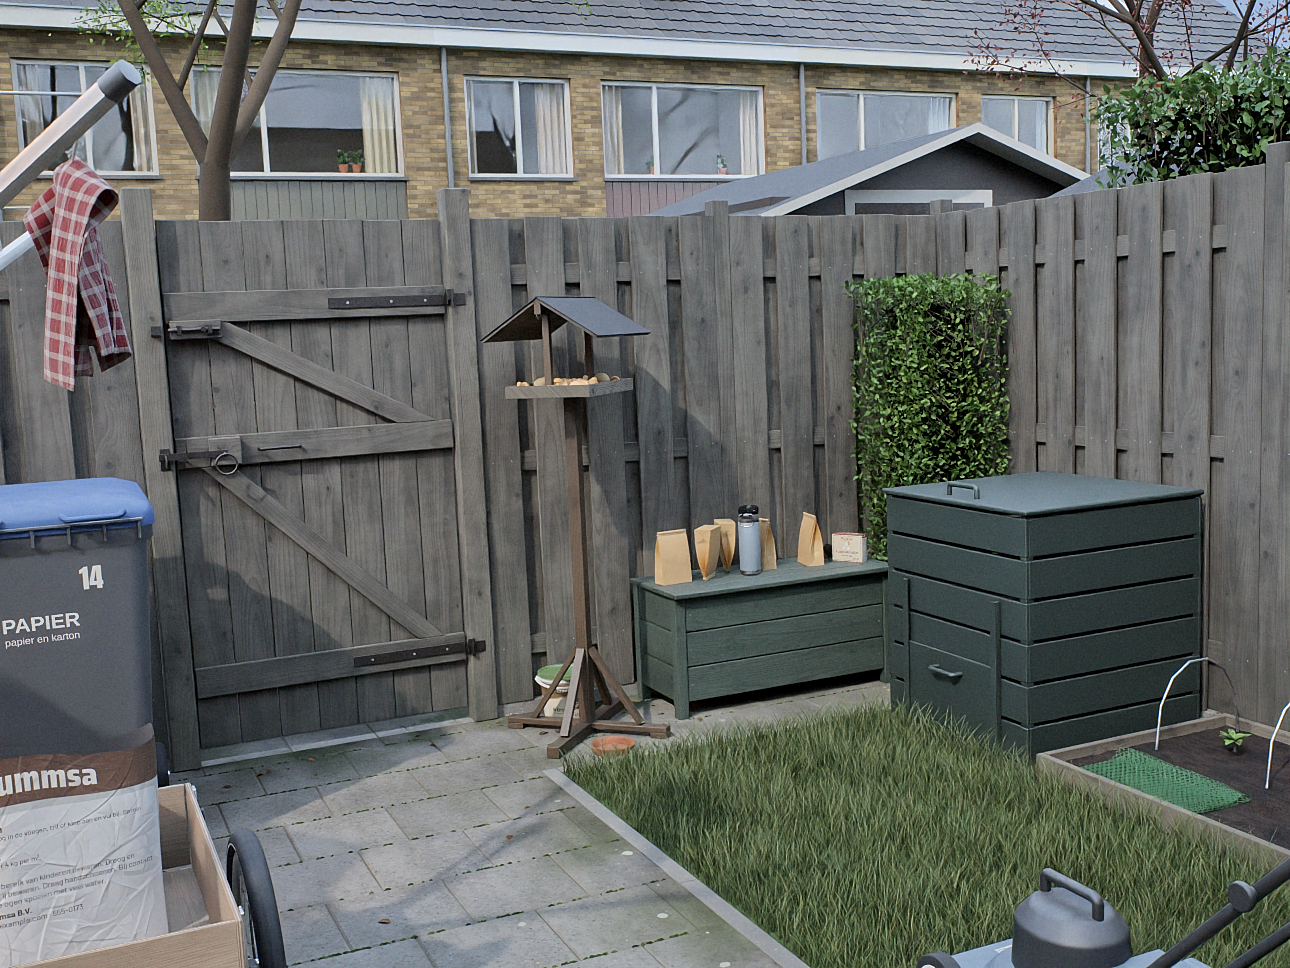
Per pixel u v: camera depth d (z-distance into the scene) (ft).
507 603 15.956
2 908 6.758
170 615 14.308
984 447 16.812
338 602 15.222
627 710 16.111
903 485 17.085
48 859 6.853
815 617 16.266
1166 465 14.895
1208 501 14.302
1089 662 13.696
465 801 13.226
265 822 12.897
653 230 16.270
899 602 15.257
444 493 15.615
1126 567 13.780
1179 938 9.708
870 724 14.548
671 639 15.646
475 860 11.744
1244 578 13.927
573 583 15.059
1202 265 14.050
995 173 24.734
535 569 16.184
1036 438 16.699
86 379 13.903
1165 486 14.420
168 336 14.191
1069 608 13.515
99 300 6.407
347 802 13.344
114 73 4.692
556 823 12.532
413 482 15.448
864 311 17.769
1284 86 14.347
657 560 16.027
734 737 14.188
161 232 14.062
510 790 13.489
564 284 15.864
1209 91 14.551
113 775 7.014
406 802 13.284
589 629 15.167
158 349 13.998
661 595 15.788
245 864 7.828
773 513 17.491
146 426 14.023
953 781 12.609
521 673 16.118
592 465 16.238
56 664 11.254
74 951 6.954
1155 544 13.918
